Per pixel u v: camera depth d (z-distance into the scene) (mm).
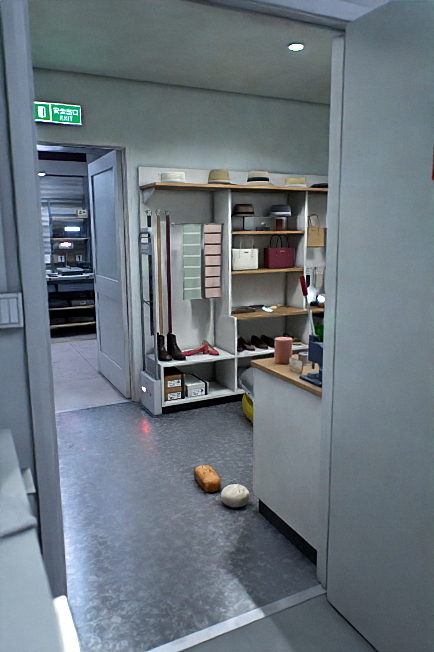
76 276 6891
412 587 1580
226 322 4306
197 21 2833
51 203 7370
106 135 3893
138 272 4176
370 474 1708
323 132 4766
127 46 3206
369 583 1760
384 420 1627
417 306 1468
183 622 1898
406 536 1584
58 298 7430
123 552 2315
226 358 4191
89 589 2077
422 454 1498
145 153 4049
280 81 3988
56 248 7510
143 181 4038
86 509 2676
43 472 1407
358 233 1660
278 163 4603
